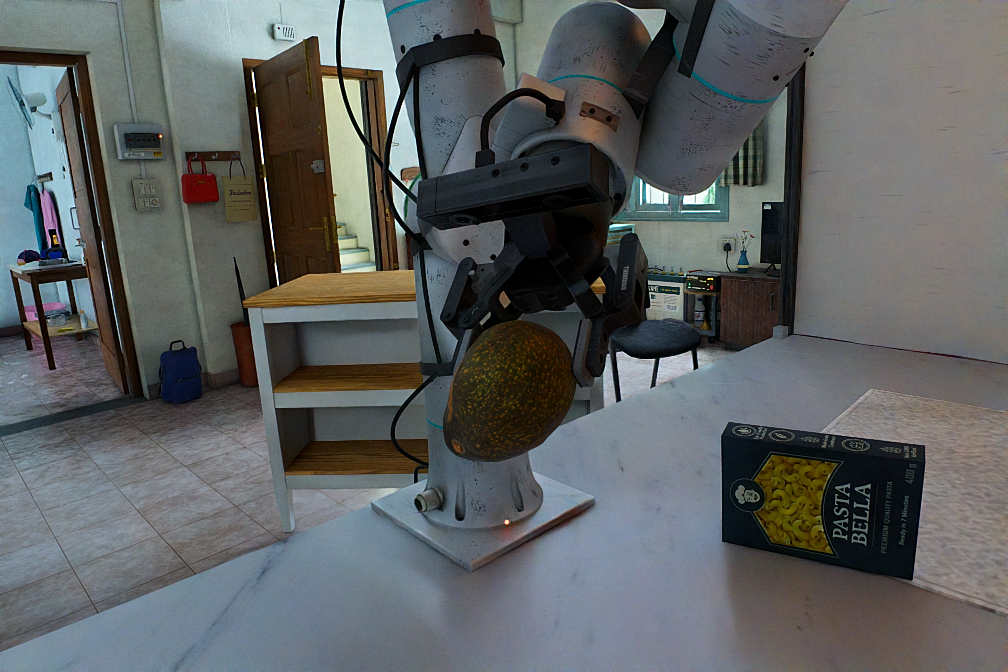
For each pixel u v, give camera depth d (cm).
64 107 417.7
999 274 127.5
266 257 454.1
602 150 45.8
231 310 430.5
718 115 49.9
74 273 501.9
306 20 451.4
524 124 46.7
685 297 487.2
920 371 127.5
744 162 455.6
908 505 60.2
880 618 57.9
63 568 221.3
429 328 70.8
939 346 138.8
